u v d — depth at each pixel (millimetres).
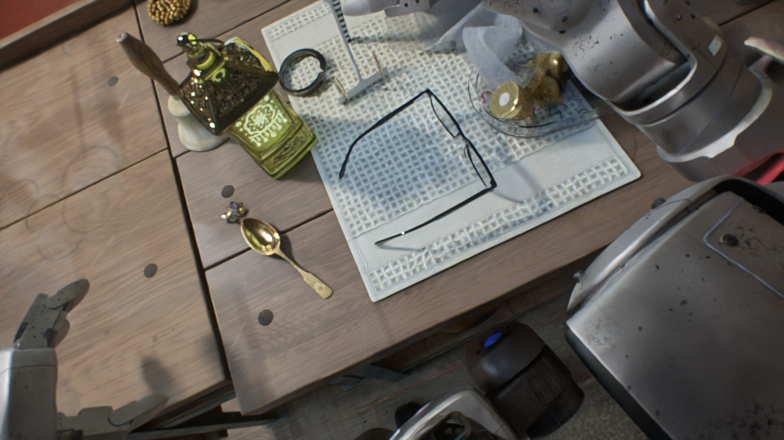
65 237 574
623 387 125
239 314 492
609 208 456
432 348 1045
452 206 486
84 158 615
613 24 233
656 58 231
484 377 526
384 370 916
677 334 118
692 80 234
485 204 480
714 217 134
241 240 524
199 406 757
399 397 1187
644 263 130
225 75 422
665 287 125
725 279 123
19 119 668
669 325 120
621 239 147
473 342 626
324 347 462
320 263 495
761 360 113
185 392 473
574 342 144
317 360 458
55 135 642
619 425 1070
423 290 463
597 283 146
